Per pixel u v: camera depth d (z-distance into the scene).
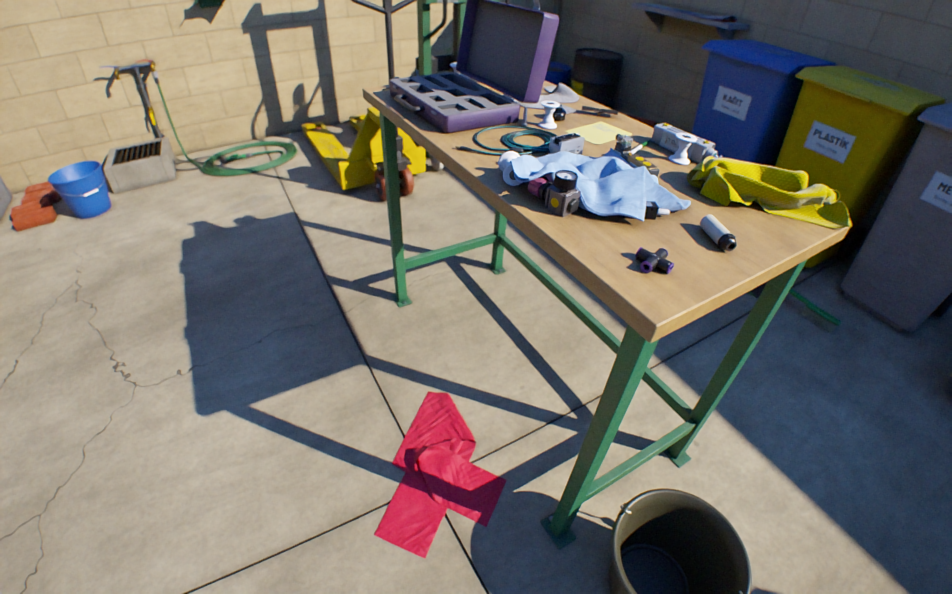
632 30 3.310
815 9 2.184
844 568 1.081
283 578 1.066
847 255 2.249
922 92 1.710
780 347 1.747
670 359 1.690
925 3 1.750
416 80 1.278
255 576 1.064
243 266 2.068
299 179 2.773
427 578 1.086
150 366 1.580
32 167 2.618
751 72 2.047
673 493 1.040
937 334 1.820
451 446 1.375
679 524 1.071
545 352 1.706
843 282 2.001
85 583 1.005
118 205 2.505
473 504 1.242
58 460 1.262
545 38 1.038
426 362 1.652
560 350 1.716
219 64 2.878
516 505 1.245
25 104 2.414
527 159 0.878
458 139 1.043
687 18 2.651
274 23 2.901
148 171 2.652
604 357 1.692
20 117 2.436
